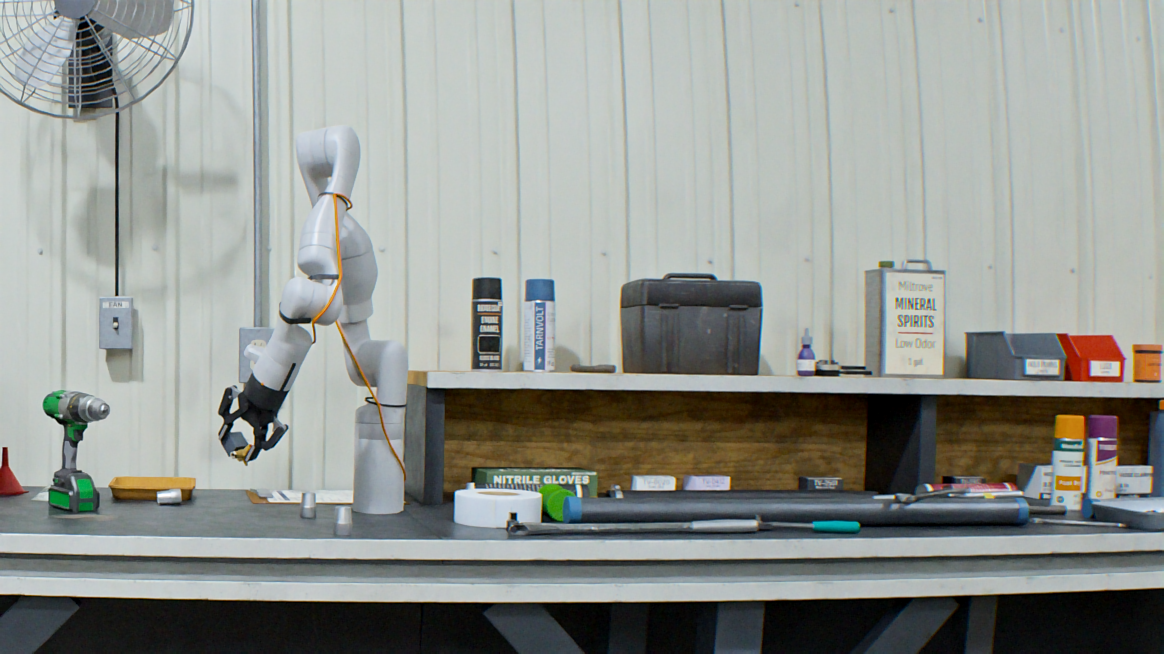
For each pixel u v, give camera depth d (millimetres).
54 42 2478
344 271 2240
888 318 2337
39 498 2522
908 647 1914
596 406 2602
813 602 2545
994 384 2216
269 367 2147
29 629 2133
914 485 2292
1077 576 1790
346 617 2700
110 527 2123
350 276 2239
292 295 2068
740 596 1887
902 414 2348
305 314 2079
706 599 1896
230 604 2735
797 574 1878
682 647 2594
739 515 2015
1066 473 2089
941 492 1999
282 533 2045
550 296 2481
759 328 2328
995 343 2318
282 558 1989
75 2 2402
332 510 2347
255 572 2008
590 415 2605
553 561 1927
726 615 1940
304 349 2121
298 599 1992
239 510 2354
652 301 2372
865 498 1992
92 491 2341
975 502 1934
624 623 2523
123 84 2505
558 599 1932
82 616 2782
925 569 1843
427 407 2419
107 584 2034
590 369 2467
